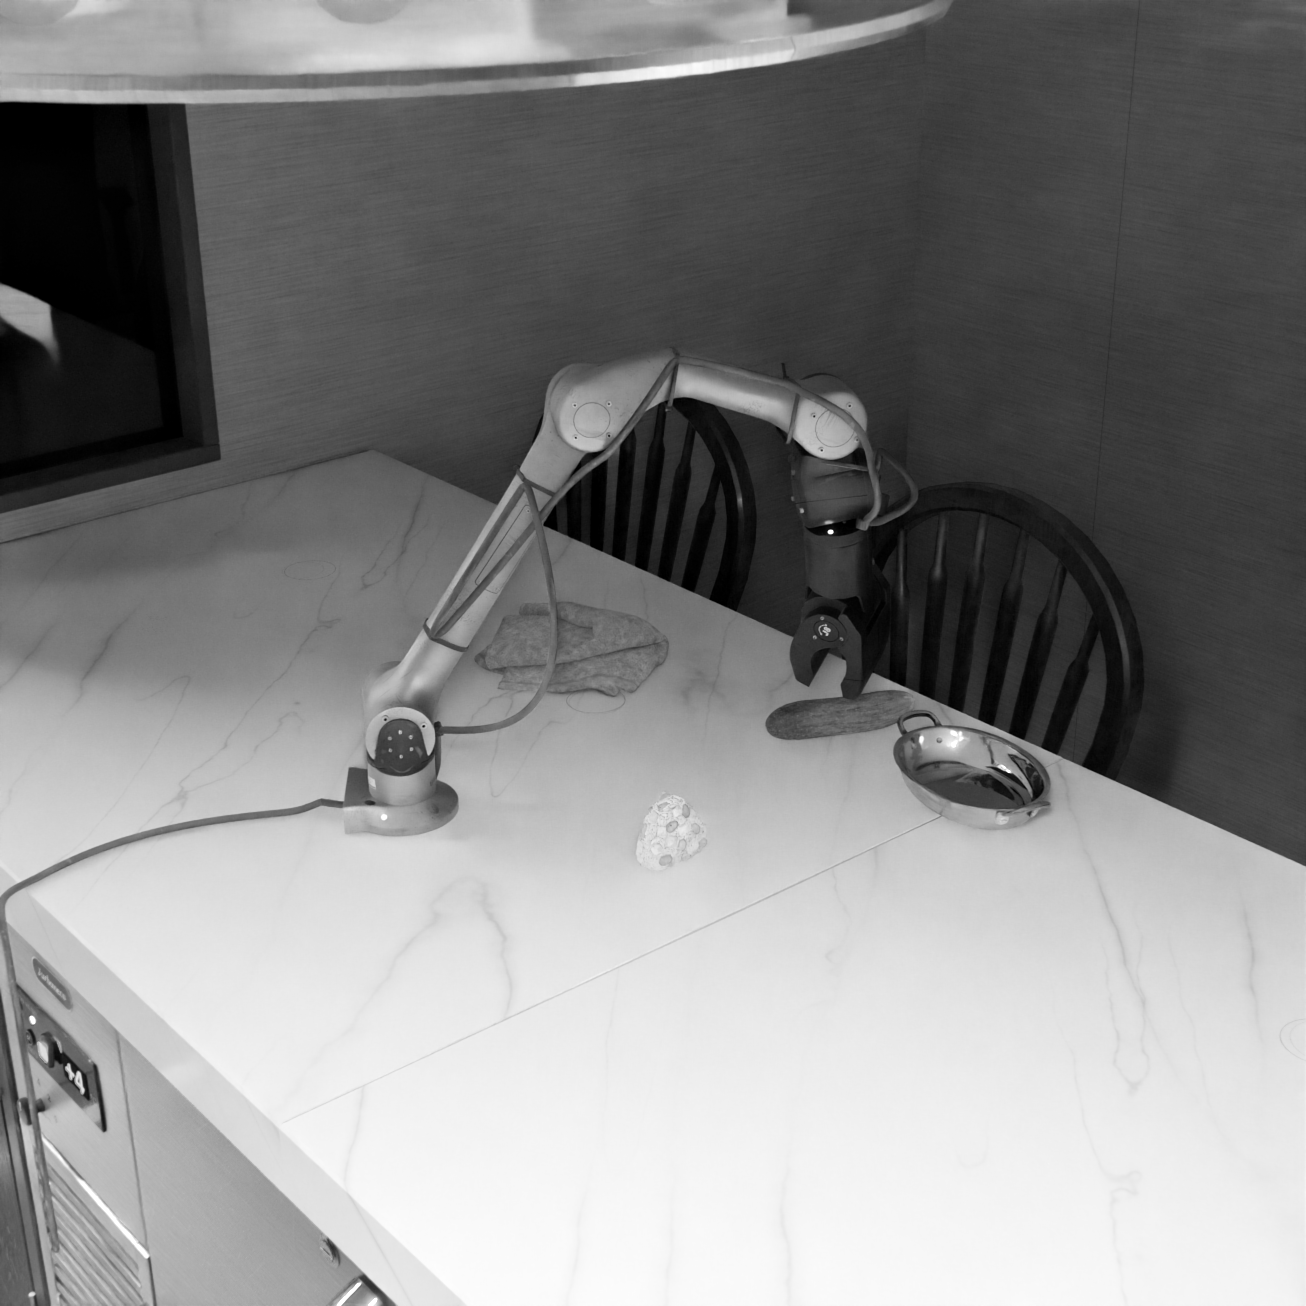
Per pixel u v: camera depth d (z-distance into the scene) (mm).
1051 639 2412
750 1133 1510
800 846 1899
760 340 3413
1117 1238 1401
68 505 2683
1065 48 3223
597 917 1788
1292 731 3241
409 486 2822
